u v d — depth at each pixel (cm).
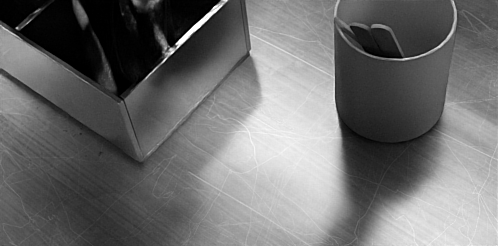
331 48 53.8
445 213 46.4
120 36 48.2
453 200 46.8
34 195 49.2
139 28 46.7
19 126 52.2
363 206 47.1
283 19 55.6
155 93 47.3
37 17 49.4
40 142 51.4
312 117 50.8
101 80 53.3
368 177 48.1
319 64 53.2
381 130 48.2
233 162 49.4
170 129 50.5
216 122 51.2
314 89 52.1
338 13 46.2
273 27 55.3
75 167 50.1
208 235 46.8
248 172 49.0
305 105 51.4
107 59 52.2
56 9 50.3
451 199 46.9
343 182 48.1
